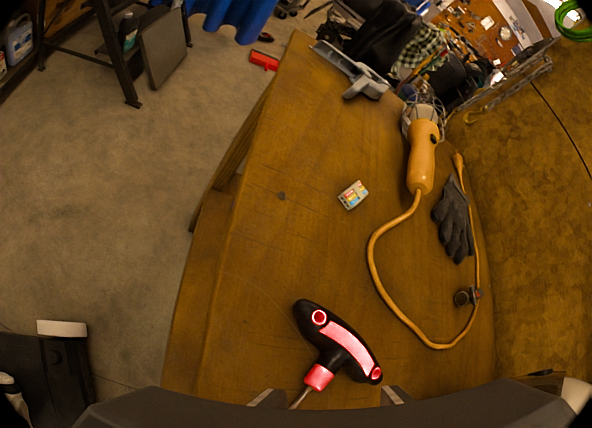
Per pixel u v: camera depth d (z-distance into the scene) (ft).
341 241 0.914
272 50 6.578
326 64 1.427
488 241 1.719
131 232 3.095
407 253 1.092
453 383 0.945
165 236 3.350
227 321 0.609
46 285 2.128
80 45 3.427
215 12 4.707
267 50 6.454
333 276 0.836
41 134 2.623
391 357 0.822
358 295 0.858
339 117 1.231
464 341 1.109
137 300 2.804
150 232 3.250
